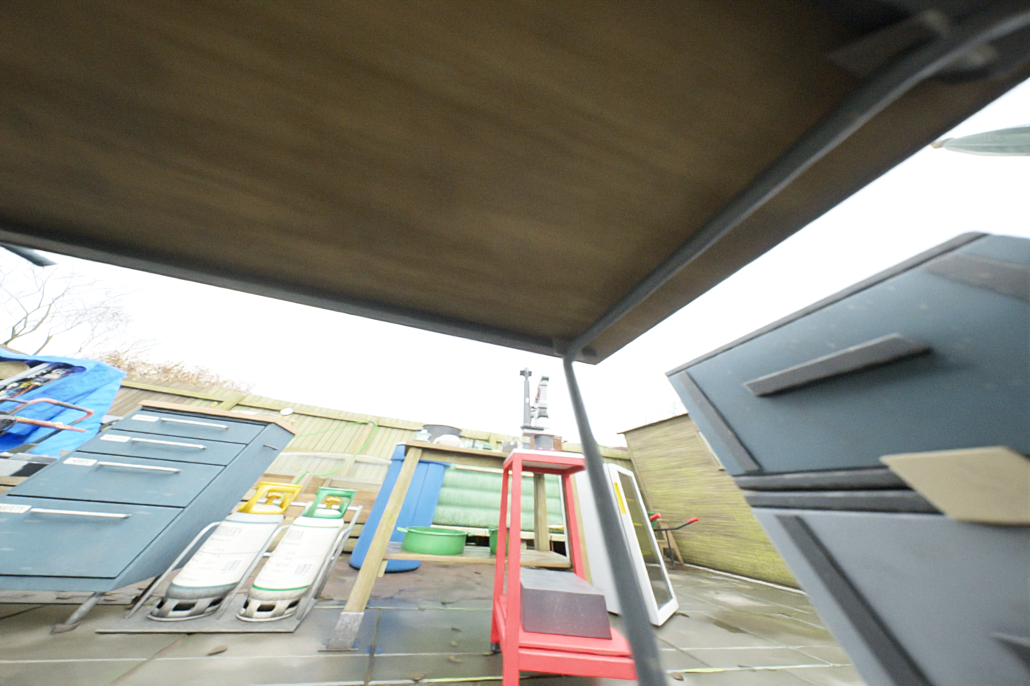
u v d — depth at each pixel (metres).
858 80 0.181
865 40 0.148
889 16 0.144
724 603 1.530
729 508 2.622
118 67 0.205
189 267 0.361
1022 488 0.174
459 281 0.376
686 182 0.244
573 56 0.182
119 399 3.055
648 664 0.176
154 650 0.676
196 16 0.180
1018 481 0.176
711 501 2.795
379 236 0.321
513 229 0.299
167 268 0.357
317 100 0.213
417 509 1.807
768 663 0.889
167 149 0.254
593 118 0.210
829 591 0.234
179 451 1.087
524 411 1.340
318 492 1.189
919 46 0.137
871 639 0.207
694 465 3.098
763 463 0.313
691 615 1.282
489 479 2.698
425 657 0.750
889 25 0.149
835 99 0.190
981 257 0.224
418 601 1.146
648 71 0.185
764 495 0.302
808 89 0.187
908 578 0.204
